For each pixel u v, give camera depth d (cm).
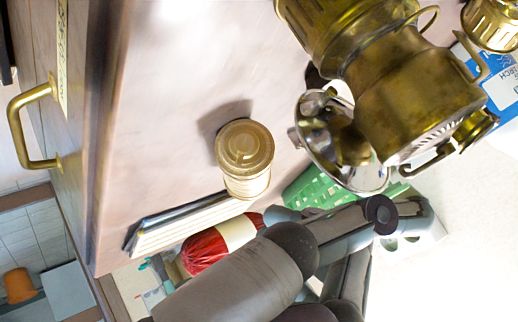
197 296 10.5
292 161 49.2
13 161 158.6
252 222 57.5
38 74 34.4
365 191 17.8
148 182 30.9
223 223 55.5
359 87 15.9
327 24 15.6
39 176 181.3
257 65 22.8
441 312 63.4
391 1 14.6
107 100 19.6
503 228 50.6
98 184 28.3
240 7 17.2
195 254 52.1
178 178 33.6
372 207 14.2
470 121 14.3
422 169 15.9
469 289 57.7
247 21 18.4
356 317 11.8
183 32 16.8
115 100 18.9
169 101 21.5
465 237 56.0
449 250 59.0
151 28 15.5
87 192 31.0
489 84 36.3
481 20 26.6
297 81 27.7
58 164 38.2
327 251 12.9
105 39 17.1
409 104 14.0
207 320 9.9
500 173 48.9
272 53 22.4
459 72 14.0
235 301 10.3
